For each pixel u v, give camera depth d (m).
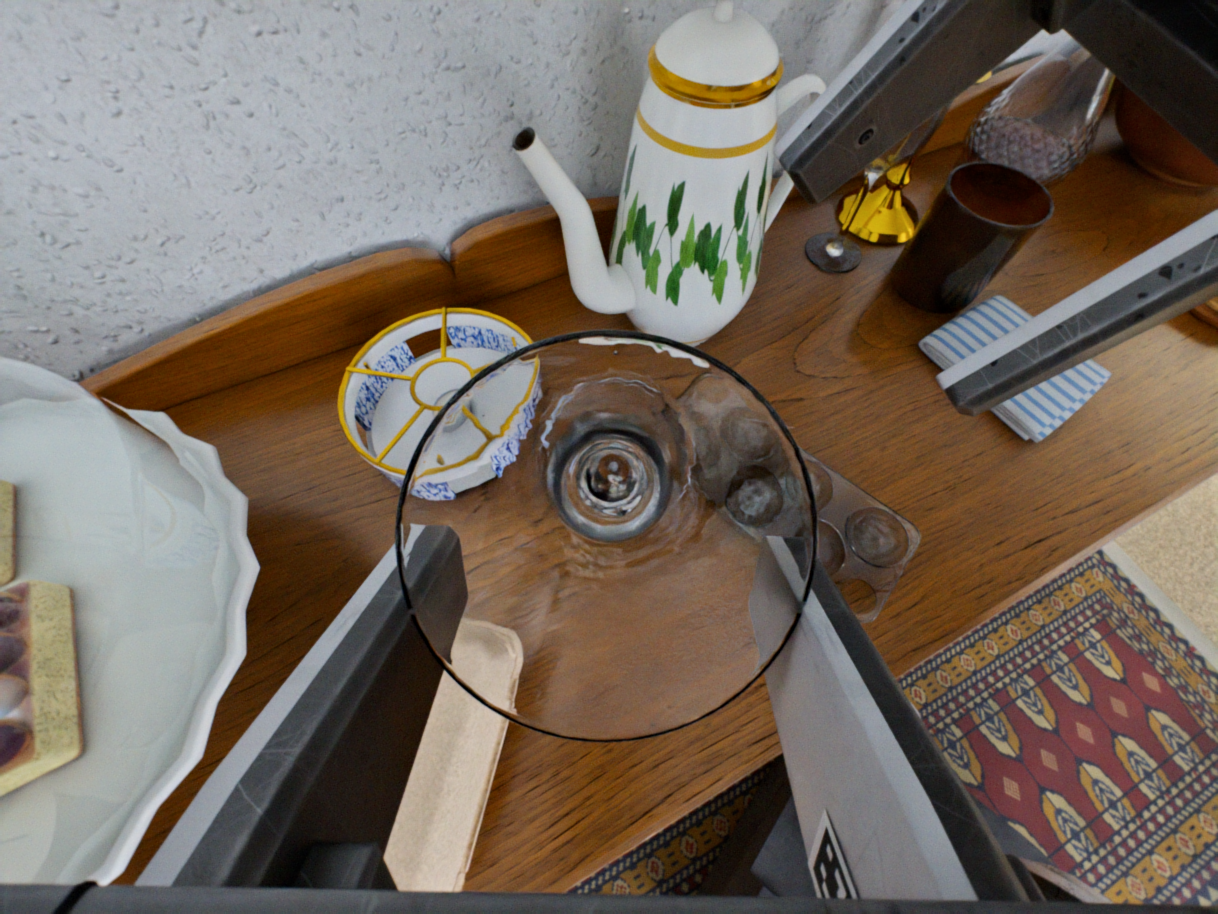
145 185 0.301
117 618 0.238
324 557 0.348
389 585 0.075
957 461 0.396
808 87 0.325
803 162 0.111
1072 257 0.508
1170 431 0.413
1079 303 0.080
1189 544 1.275
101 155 0.281
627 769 0.294
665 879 0.936
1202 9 0.086
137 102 0.270
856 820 0.056
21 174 0.273
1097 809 1.003
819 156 0.110
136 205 0.307
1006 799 1.007
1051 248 0.514
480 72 0.333
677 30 0.263
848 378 0.431
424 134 0.348
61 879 0.193
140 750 0.213
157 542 0.255
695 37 0.256
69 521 0.259
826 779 0.065
